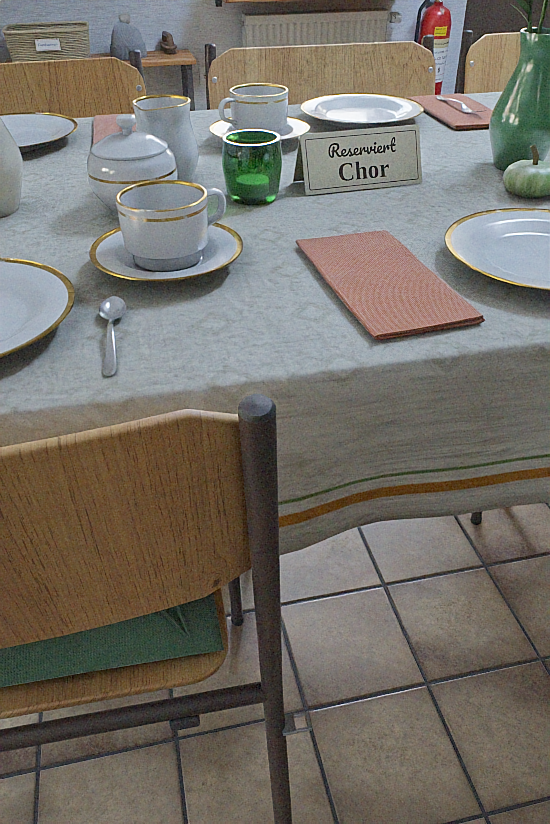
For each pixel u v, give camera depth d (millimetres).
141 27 3234
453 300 582
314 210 775
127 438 350
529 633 1188
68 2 3113
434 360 529
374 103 1127
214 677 1125
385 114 1086
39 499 364
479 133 1021
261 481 384
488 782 989
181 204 659
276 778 709
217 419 366
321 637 1185
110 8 3162
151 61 3059
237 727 1059
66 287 585
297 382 511
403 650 1163
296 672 1134
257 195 789
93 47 3238
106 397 487
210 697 639
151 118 781
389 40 3510
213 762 1015
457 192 818
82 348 540
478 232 682
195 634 648
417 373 531
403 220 749
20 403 482
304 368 515
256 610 516
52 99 1174
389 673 1129
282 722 669
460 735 1045
